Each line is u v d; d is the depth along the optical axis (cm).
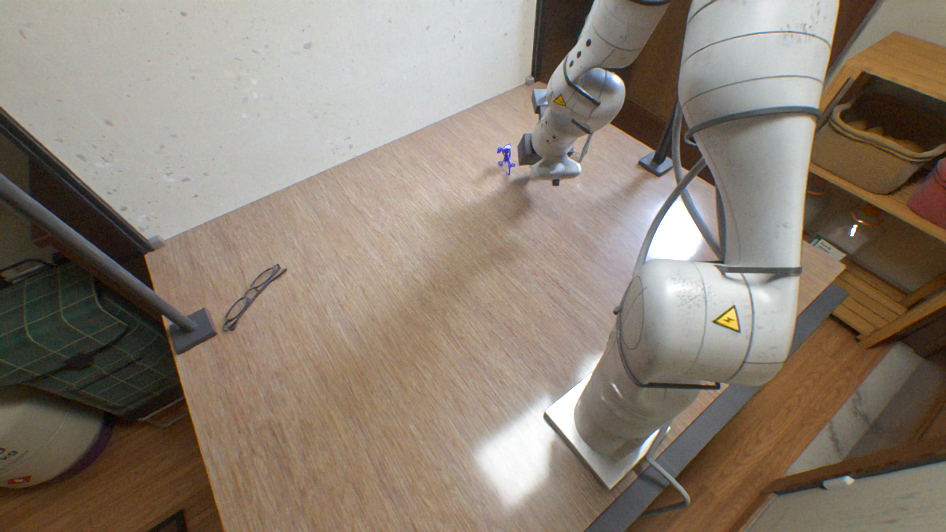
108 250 85.1
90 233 81.0
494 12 89.6
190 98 65.6
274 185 84.6
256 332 65.2
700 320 26.5
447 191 84.3
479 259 73.2
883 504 72.1
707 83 27.2
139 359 109.4
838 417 129.1
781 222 26.4
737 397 57.3
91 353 100.8
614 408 39.8
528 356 61.5
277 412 57.4
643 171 86.6
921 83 100.7
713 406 56.6
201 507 118.3
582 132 58.9
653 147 199.1
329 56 74.5
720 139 28.0
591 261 72.3
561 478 51.4
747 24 25.2
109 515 117.7
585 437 51.2
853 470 86.1
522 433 54.8
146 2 55.4
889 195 120.4
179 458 126.6
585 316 65.5
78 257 82.7
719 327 26.3
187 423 133.1
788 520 93.7
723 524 112.6
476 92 101.4
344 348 63.1
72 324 92.1
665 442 53.6
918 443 77.2
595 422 45.8
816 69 25.0
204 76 64.8
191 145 70.2
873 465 81.6
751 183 27.5
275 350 63.2
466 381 59.4
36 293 94.8
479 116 100.6
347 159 91.3
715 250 35.3
